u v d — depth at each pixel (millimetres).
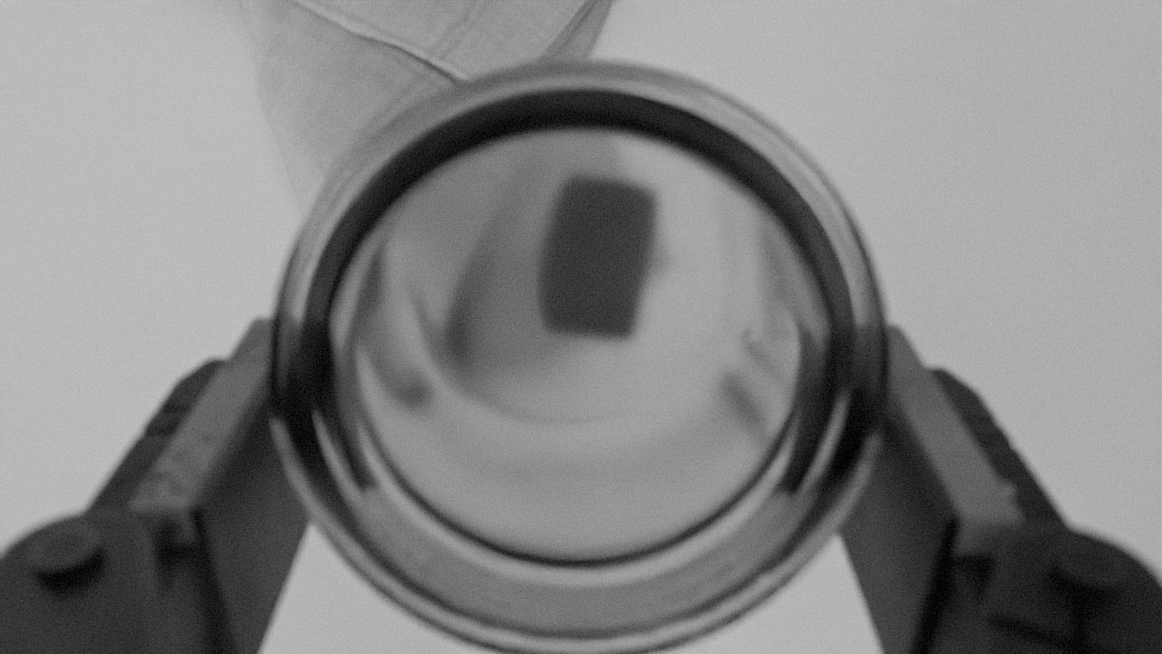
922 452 83
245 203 240
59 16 255
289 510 99
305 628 214
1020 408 221
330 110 220
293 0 228
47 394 229
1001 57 243
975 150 237
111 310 234
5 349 232
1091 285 227
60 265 237
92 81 250
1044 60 242
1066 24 245
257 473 89
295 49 226
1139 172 234
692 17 249
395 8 230
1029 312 226
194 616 78
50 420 227
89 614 65
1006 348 224
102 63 251
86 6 255
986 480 80
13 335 233
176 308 233
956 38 245
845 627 210
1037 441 219
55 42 253
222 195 240
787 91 243
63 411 228
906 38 245
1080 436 219
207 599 81
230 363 97
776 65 244
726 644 210
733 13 249
